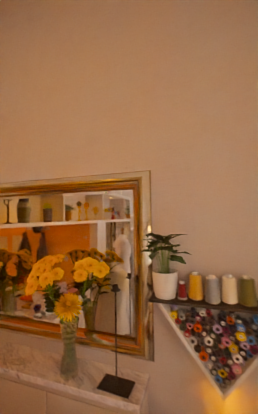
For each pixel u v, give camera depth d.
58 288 1.072
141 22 1.095
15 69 1.358
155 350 0.984
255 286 0.808
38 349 1.179
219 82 0.957
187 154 0.985
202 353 0.851
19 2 1.378
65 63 1.235
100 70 1.157
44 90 1.274
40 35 1.306
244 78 0.925
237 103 0.928
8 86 1.369
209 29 0.983
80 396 0.897
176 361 0.952
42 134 1.261
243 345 0.810
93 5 1.194
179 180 0.990
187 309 0.913
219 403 0.889
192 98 0.991
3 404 1.062
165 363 0.967
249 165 0.900
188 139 0.987
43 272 0.895
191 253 0.956
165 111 1.029
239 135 0.919
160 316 0.985
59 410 0.960
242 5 0.943
